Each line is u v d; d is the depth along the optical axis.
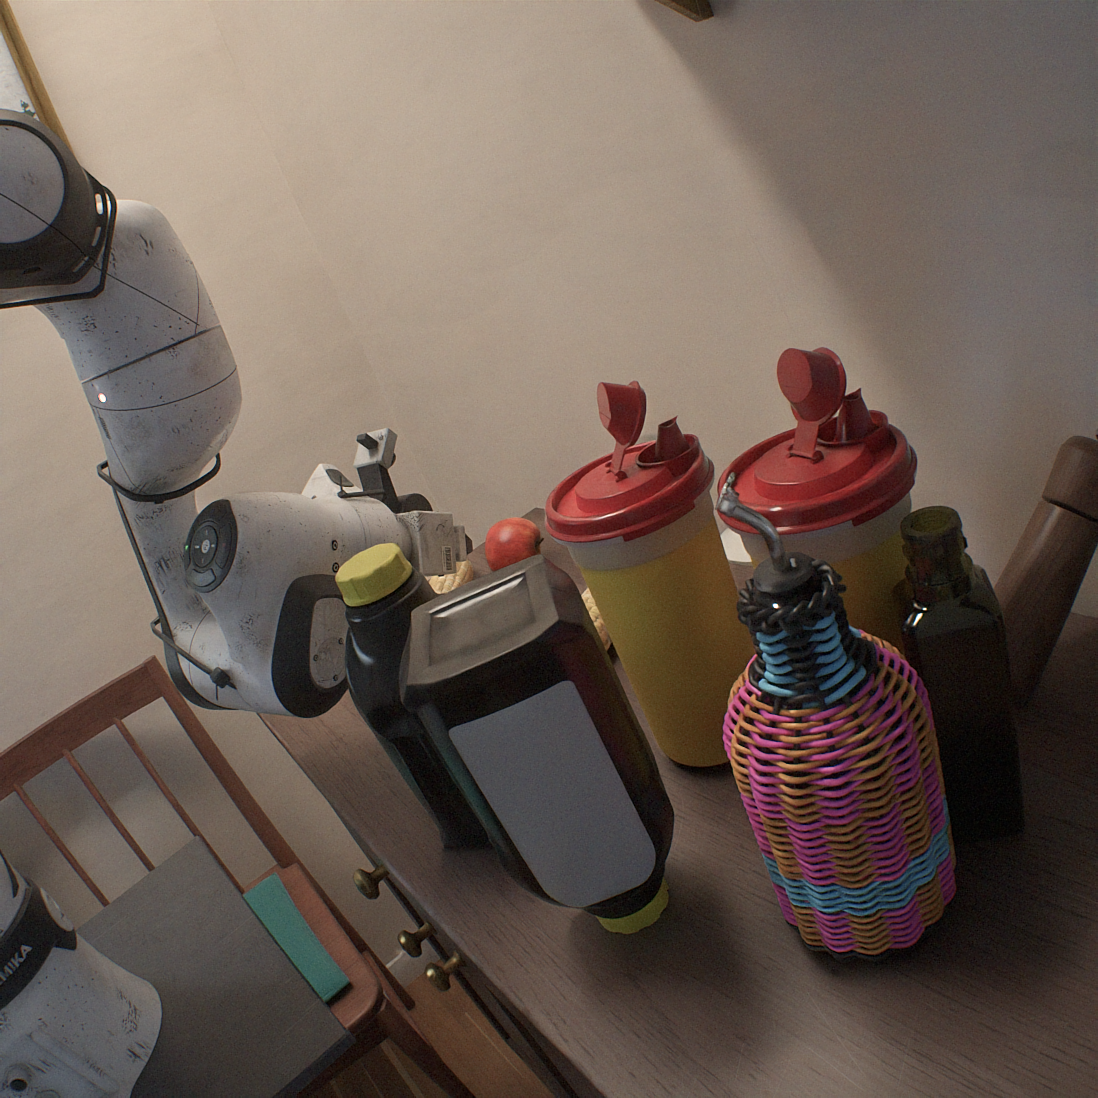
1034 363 0.498
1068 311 0.461
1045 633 0.472
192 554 0.611
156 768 1.251
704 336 0.733
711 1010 0.407
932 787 0.357
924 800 0.356
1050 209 0.436
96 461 1.148
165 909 0.653
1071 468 0.468
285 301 1.278
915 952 0.388
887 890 0.363
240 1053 0.487
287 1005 0.514
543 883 0.424
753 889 0.467
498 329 0.999
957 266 0.506
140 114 1.104
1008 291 0.486
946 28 0.421
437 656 0.392
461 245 0.960
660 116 0.628
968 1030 0.339
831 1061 0.355
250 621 0.608
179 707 1.198
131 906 0.673
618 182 0.707
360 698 0.537
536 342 0.950
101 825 1.207
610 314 0.819
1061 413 0.500
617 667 0.729
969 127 0.447
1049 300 0.467
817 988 0.394
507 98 0.753
